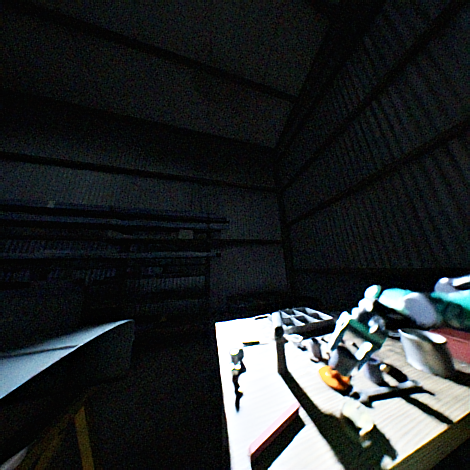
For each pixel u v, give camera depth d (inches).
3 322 54.87
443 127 44.39
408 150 52.45
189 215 88.72
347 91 76.74
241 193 135.03
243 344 22.62
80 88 102.50
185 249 106.76
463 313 7.31
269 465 8.68
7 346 14.55
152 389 48.97
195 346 75.91
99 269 88.63
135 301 74.22
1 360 12.06
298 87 114.26
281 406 12.42
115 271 90.48
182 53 93.02
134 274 76.82
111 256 71.63
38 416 17.10
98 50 88.30
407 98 52.69
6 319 55.31
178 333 90.79
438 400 12.23
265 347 21.76
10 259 63.67
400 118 54.67
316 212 97.25
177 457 30.65
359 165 69.62
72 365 21.91
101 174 104.06
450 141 42.98
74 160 101.48
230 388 14.52
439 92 45.16
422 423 10.55
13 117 97.92
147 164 116.19
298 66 103.15
